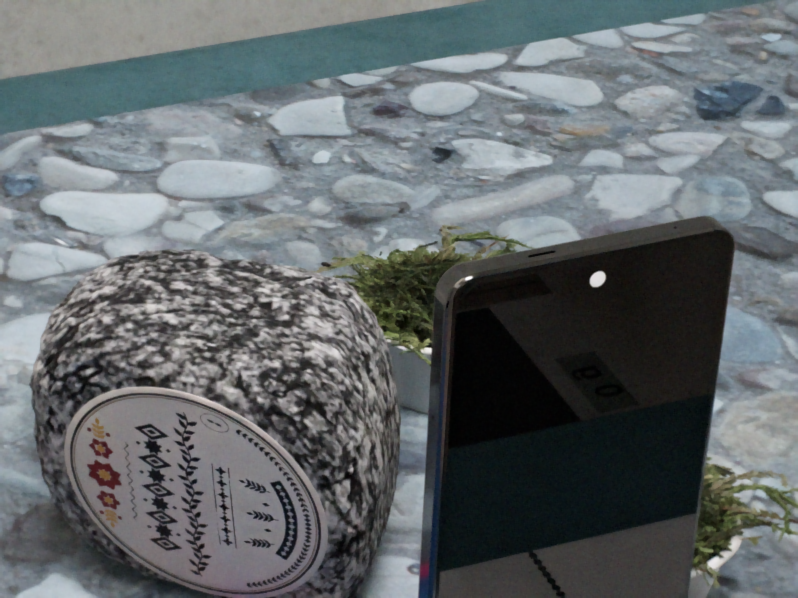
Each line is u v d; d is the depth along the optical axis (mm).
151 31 1034
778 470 706
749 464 708
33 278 788
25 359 743
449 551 522
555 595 545
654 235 503
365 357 598
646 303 509
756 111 925
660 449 535
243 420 579
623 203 852
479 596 534
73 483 622
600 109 921
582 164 878
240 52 956
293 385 576
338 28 983
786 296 798
